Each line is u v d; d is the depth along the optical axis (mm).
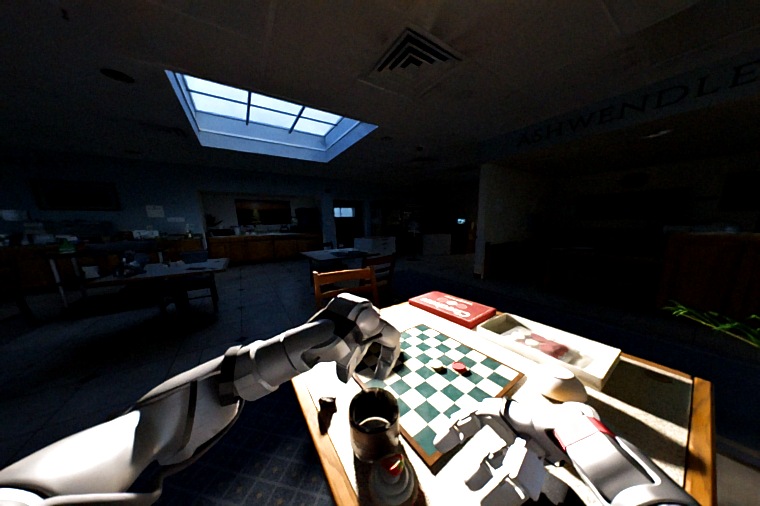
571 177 4273
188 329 1913
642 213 3575
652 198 3422
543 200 4282
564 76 1710
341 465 339
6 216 3110
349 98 1968
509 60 1529
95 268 2239
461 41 1360
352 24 1232
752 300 1652
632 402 447
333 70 1607
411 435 380
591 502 290
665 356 1474
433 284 3220
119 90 1804
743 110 1691
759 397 1129
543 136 2486
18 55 1420
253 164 4127
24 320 2187
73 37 1291
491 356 604
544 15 1195
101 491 116
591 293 2651
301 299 2671
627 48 1437
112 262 3311
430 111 2223
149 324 2059
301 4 1115
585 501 291
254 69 1581
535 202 4110
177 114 2211
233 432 981
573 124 2260
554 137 2404
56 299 2801
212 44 1355
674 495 148
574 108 2205
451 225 6480
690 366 1371
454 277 3598
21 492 98
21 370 1426
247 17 1181
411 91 1885
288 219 5764
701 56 1517
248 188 4630
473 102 2067
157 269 1848
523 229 4017
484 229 3346
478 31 1290
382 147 3287
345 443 372
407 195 6961
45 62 1483
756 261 1620
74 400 1175
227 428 206
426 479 319
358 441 334
